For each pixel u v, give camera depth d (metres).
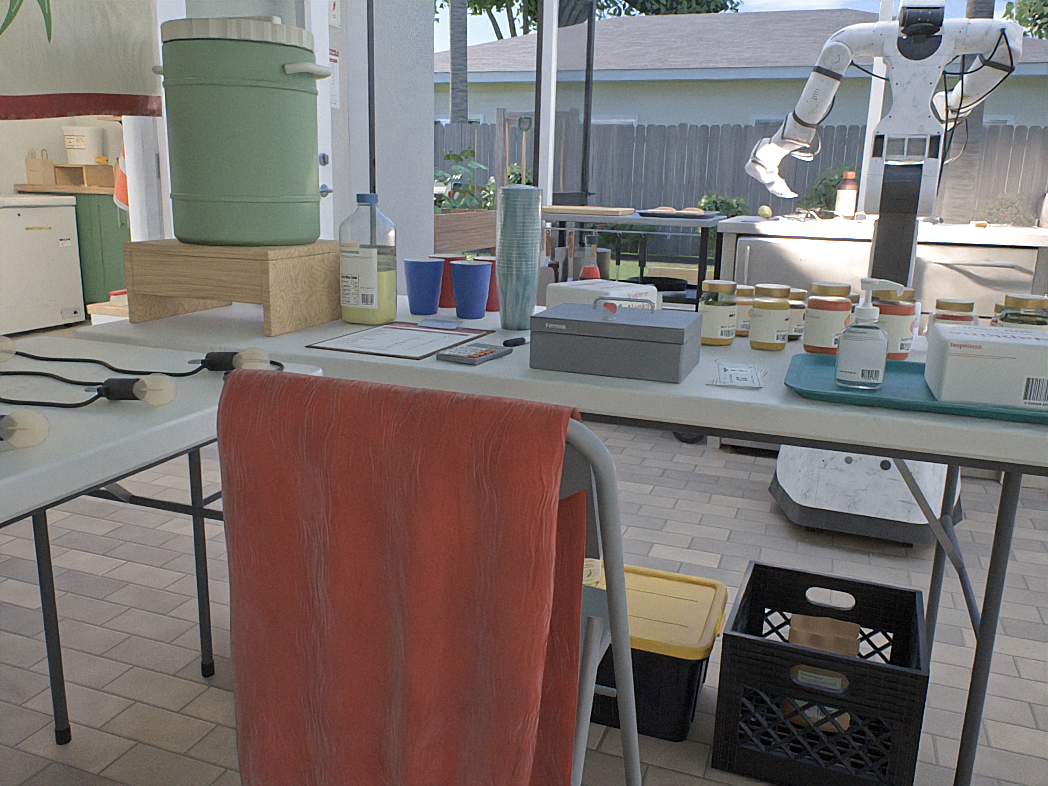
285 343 1.584
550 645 0.928
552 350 1.407
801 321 1.730
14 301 5.328
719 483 3.118
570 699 0.924
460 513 0.851
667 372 1.349
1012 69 2.571
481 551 0.852
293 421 0.892
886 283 1.291
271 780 1.003
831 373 1.437
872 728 1.724
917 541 2.480
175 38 1.618
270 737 0.989
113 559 2.390
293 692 0.971
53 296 5.589
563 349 1.400
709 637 1.623
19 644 1.955
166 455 1.079
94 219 5.759
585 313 1.447
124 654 1.925
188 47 1.599
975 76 2.640
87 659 1.902
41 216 5.444
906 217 2.667
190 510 1.393
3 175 5.823
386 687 0.929
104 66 1.710
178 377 1.305
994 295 3.045
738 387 1.327
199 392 1.221
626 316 1.427
